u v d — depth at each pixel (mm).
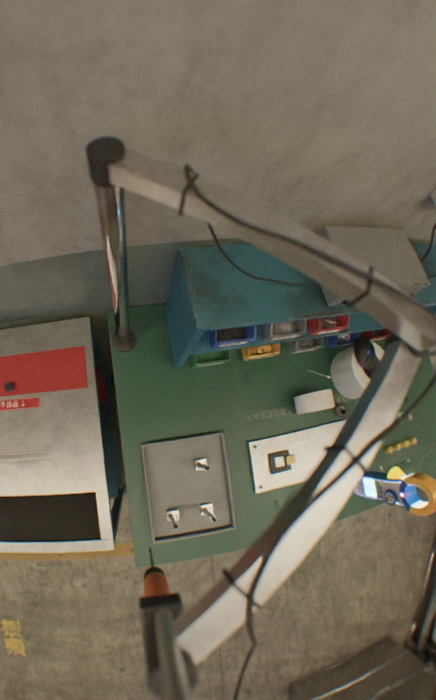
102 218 339
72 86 262
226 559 1346
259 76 253
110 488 1078
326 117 296
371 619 1128
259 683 1082
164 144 354
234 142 351
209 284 535
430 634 957
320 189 436
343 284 218
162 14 192
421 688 704
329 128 313
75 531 696
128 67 246
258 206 234
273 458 688
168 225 530
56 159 360
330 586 1235
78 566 1373
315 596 1227
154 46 224
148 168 251
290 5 171
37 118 294
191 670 142
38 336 829
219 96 283
